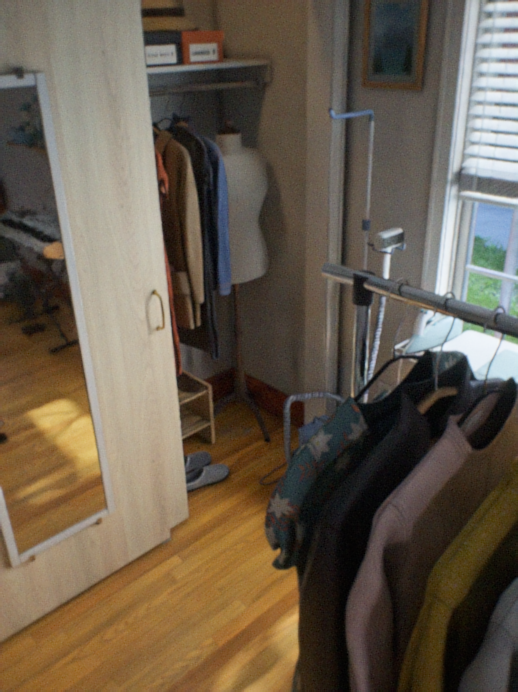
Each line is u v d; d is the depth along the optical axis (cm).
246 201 274.2
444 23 212.6
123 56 189.4
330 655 84.4
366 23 230.5
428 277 248.4
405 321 265.6
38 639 223.0
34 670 212.2
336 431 84.5
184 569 250.2
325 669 85.7
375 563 73.0
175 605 234.7
